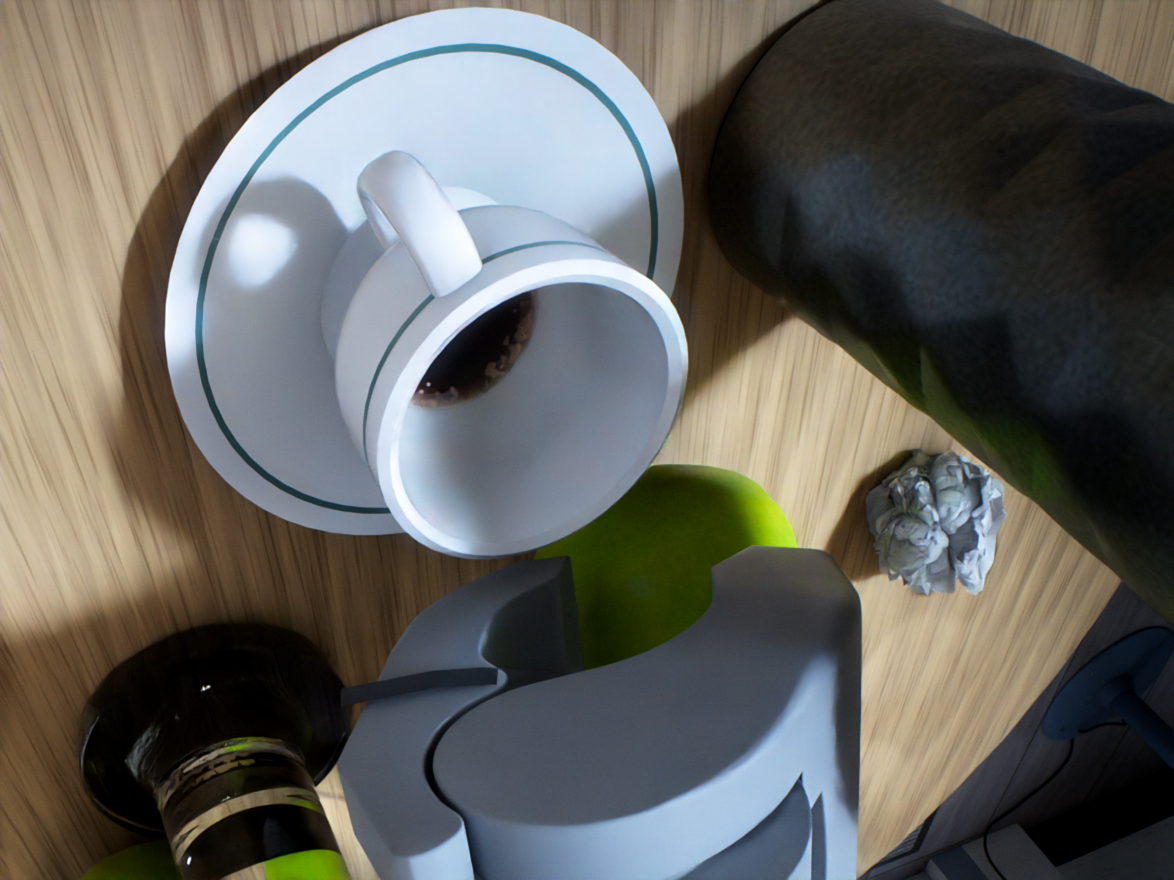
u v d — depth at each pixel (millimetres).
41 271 217
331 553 289
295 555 286
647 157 218
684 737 155
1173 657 1996
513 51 197
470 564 304
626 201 226
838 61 202
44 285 219
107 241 216
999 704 438
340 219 216
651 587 251
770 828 153
